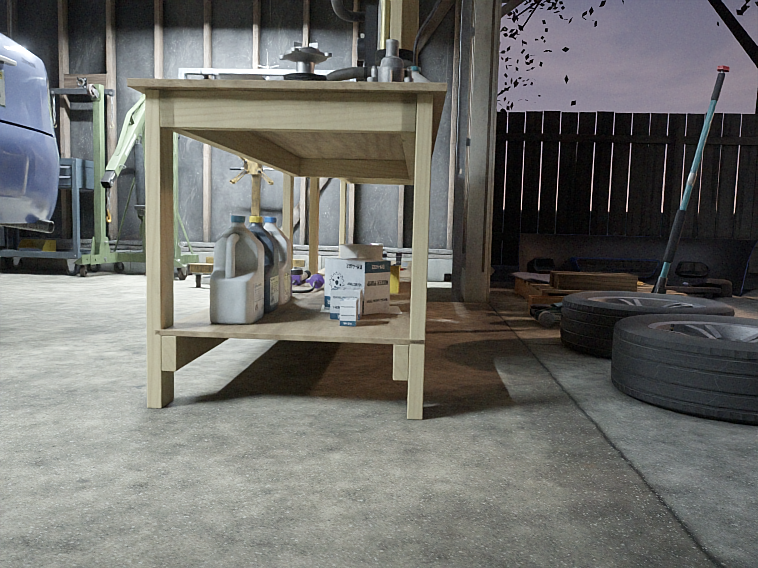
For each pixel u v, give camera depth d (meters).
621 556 0.974
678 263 5.336
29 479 1.198
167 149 1.644
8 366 2.071
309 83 1.532
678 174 7.488
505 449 1.426
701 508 1.150
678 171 7.485
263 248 1.856
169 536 0.999
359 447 1.414
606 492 1.209
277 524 1.047
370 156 3.080
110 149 5.520
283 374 2.062
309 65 1.606
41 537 0.985
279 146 2.759
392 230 5.530
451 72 5.379
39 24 5.544
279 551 0.962
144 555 0.941
